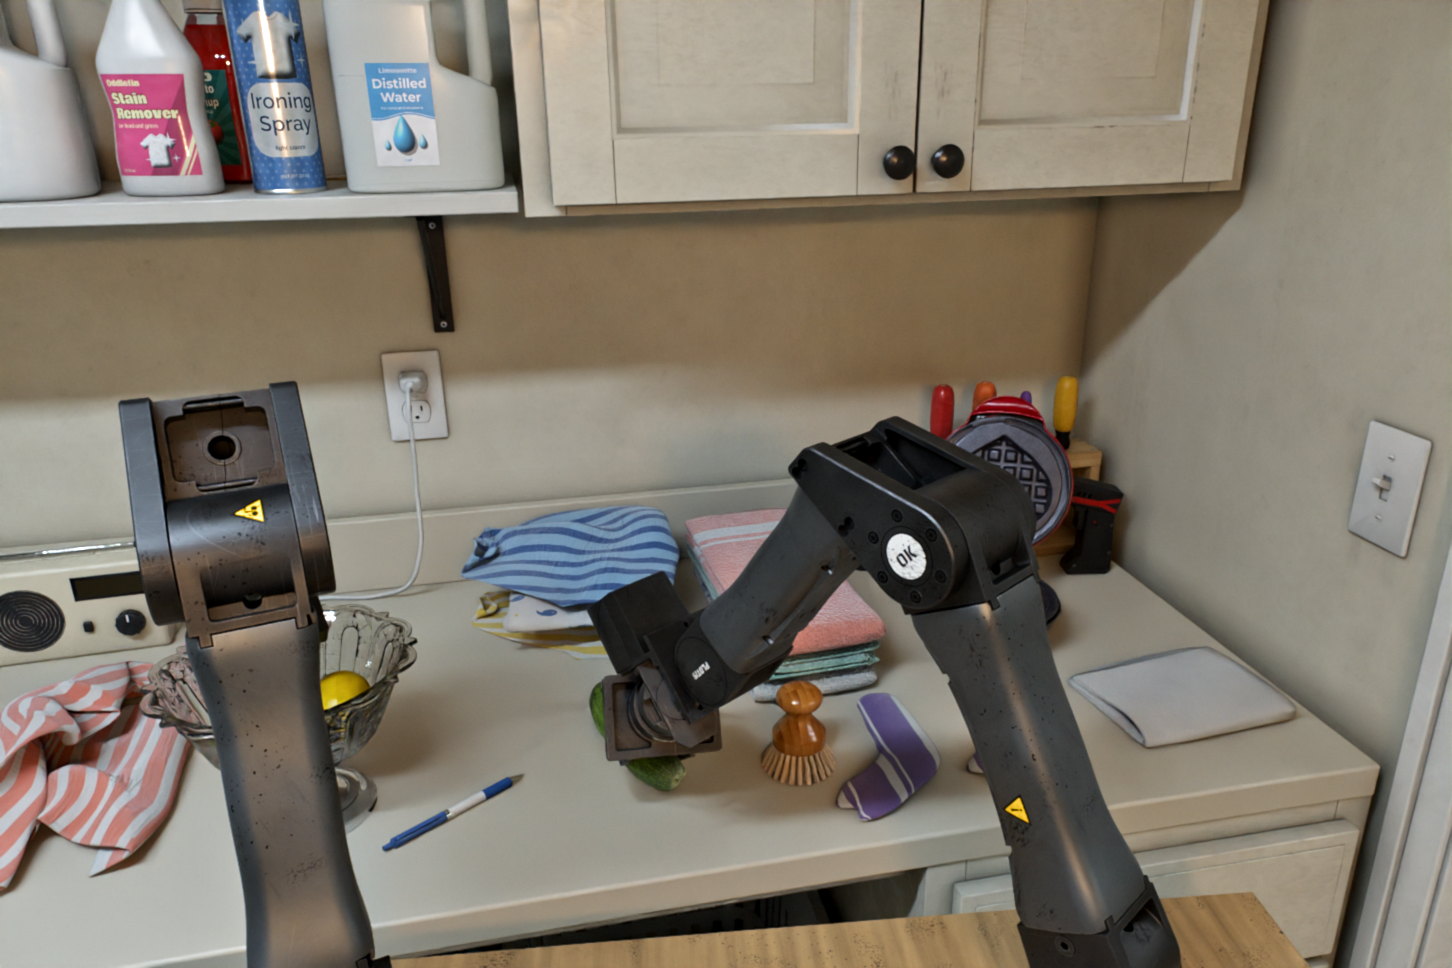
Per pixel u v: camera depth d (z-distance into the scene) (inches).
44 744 40.20
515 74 37.74
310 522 21.55
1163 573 54.33
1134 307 54.80
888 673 46.96
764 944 30.78
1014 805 23.60
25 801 37.30
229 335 50.24
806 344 56.54
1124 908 23.29
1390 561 39.98
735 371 56.21
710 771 40.44
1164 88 42.43
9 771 37.57
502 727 43.38
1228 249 47.33
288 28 38.90
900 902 41.22
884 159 39.91
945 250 56.39
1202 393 49.97
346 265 50.27
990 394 55.52
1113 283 56.51
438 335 52.28
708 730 32.56
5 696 46.18
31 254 47.36
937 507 22.68
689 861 35.80
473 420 54.11
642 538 50.68
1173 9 41.40
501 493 55.77
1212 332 48.89
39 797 37.53
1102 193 44.07
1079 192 43.84
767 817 37.88
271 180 40.19
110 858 35.86
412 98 39.28
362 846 36.74
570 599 47.71
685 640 31.08
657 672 32.77
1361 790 40.67
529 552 51.13
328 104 47.79
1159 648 48.77
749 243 54.01
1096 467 57.76
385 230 50.10
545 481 56.06
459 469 54.84
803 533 26.01
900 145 39.82
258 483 22.87
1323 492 42.99
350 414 52.70
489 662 48.27
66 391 49.59
